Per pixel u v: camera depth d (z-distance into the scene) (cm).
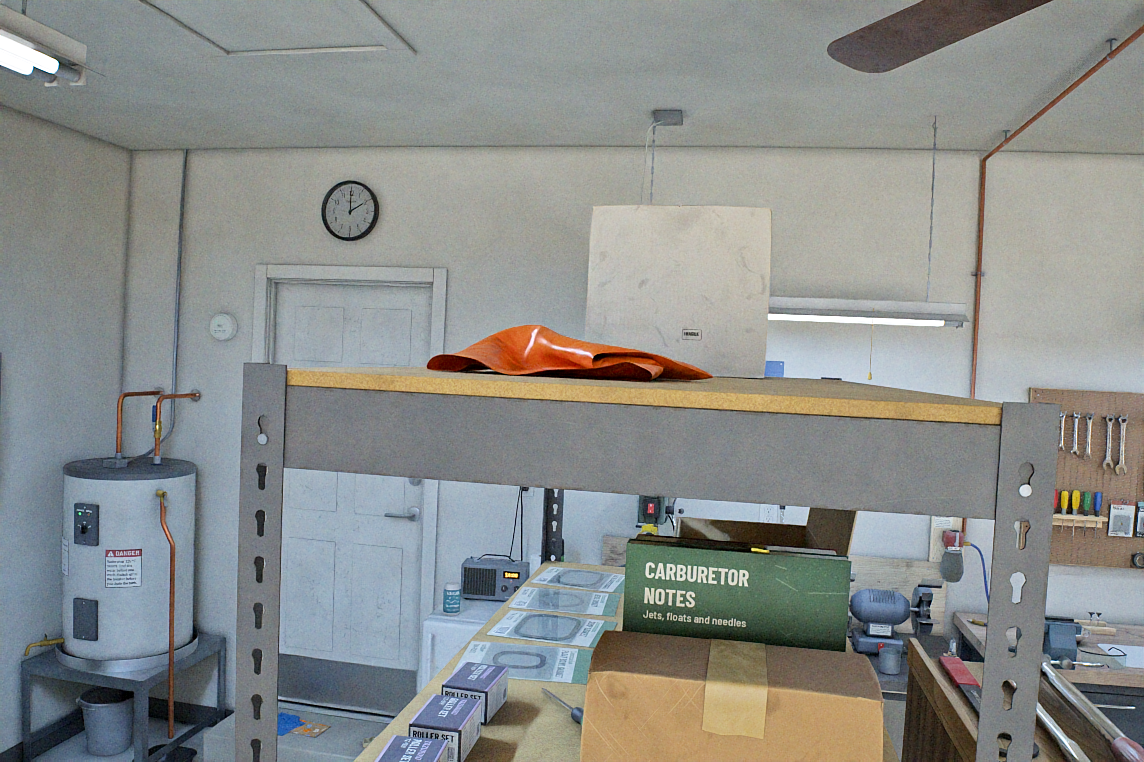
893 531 342.6
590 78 272.9
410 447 66.0
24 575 350.1
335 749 355.1
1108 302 325.9
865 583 342.8
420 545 384.9
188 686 402.6
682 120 308.4
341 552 392.0
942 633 337.6
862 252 342.7
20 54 148.7
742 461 61.4
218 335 391.5
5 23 144.3
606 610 152.4
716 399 61.9
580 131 338.4
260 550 68.3
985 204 333.6
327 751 352.8
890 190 340.2
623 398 63.1
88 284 379.9
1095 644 300.2
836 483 60.2
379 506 387.8
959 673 122.3
